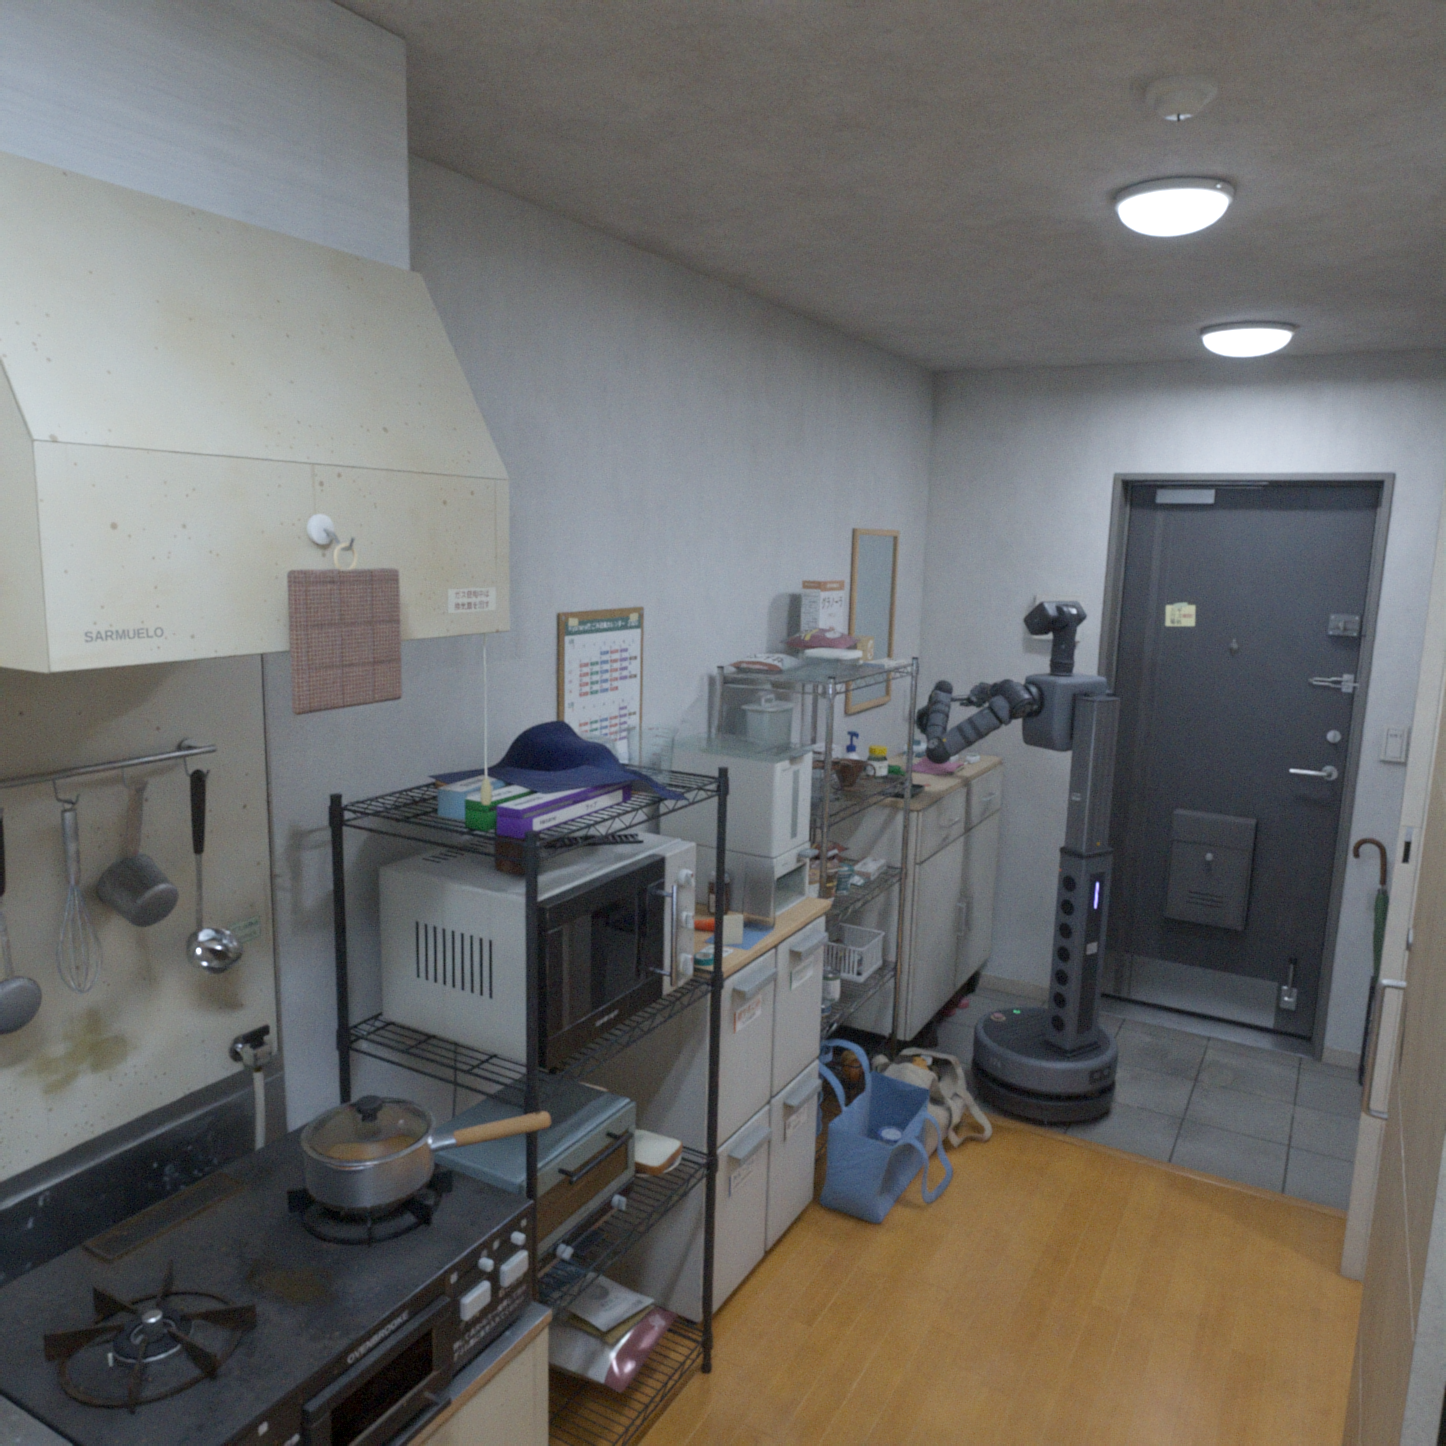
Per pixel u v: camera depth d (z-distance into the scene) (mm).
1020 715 3374
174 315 1140
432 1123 1610
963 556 4362
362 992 2064
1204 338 3328
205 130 1260
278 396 1212
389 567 1324
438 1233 1550
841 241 2452
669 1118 2487
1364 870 3834
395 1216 1579
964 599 4383
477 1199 1631
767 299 3077
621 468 2597
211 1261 1478
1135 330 3369
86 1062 1605
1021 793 4376
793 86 1615
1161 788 4268
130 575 1047
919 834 3584
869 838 3666
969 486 4314
